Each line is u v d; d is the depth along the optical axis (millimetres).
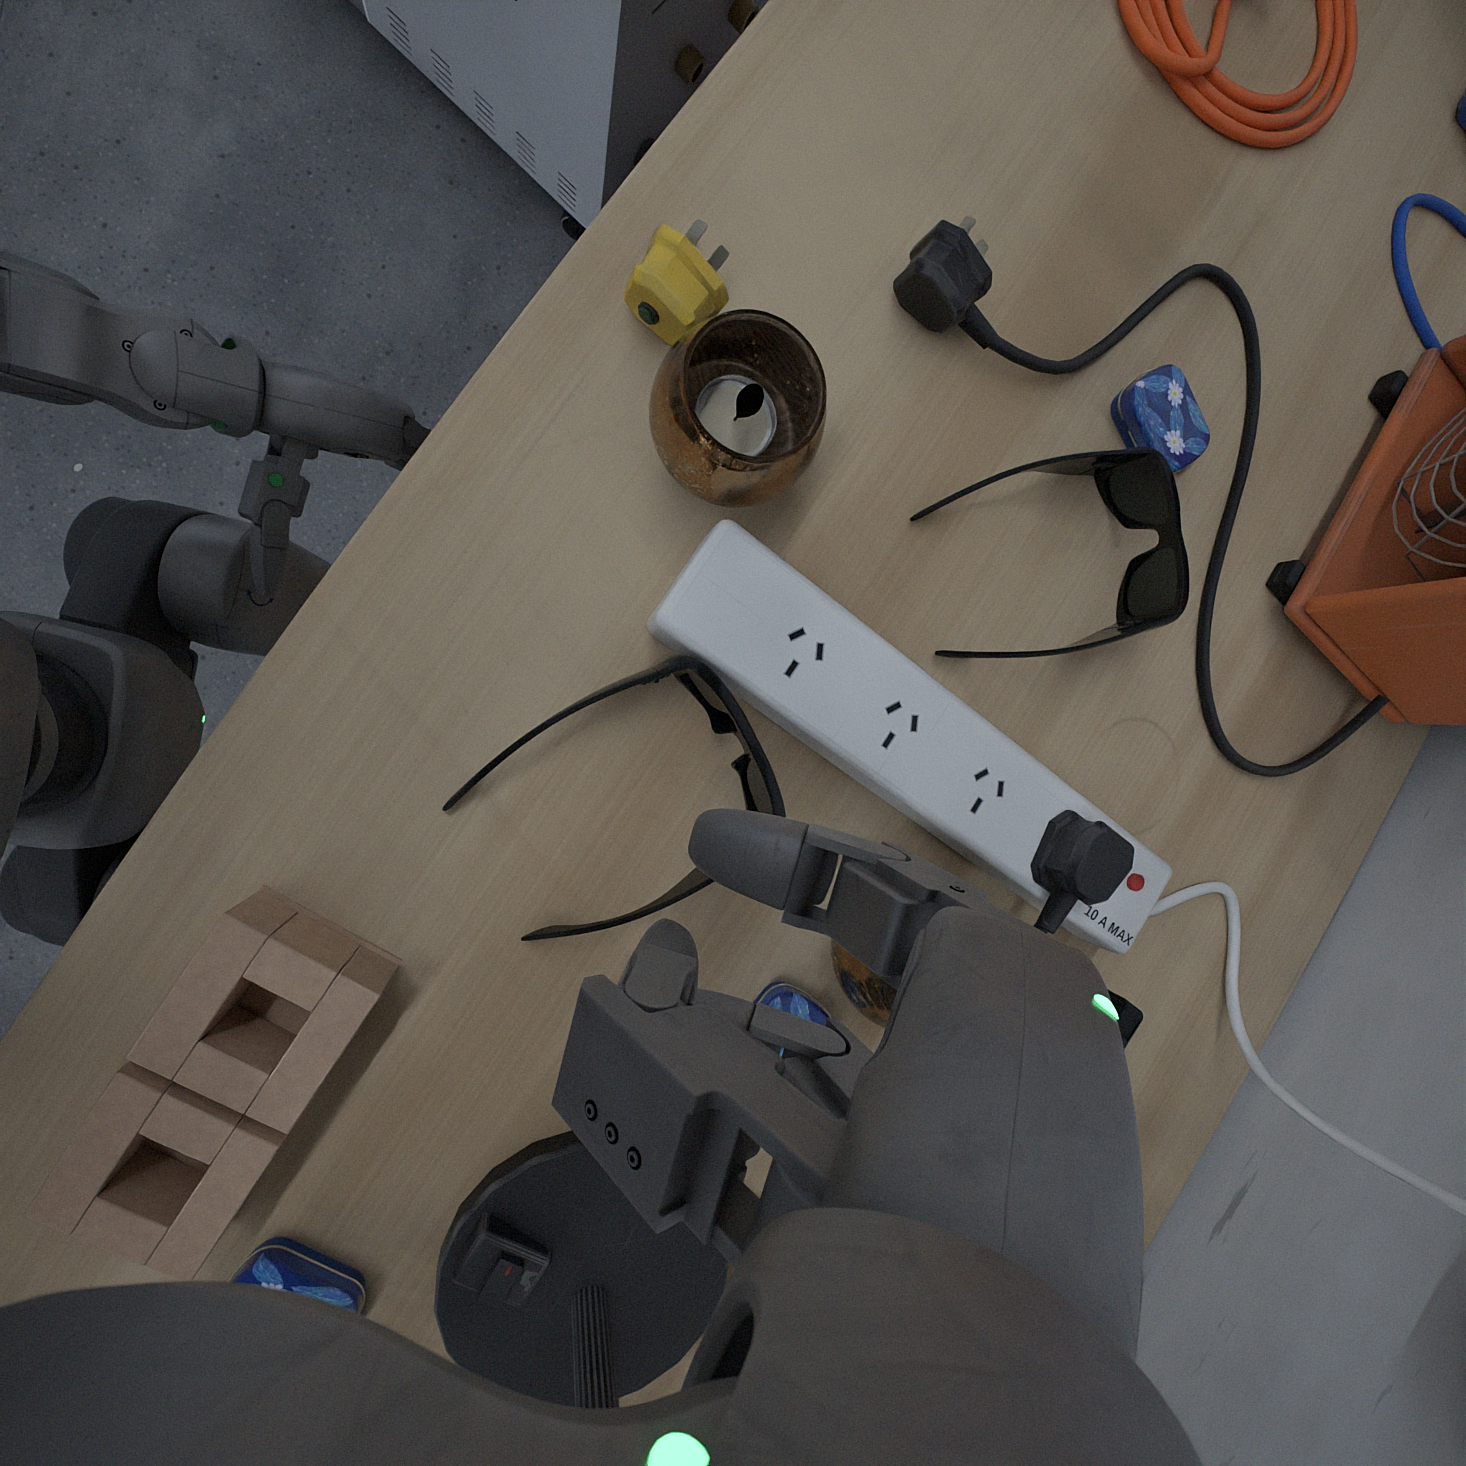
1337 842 450
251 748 286
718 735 338
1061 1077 89
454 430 299
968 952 114
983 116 355
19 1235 271
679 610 289
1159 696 405
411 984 307
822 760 352
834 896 169
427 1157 313
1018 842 338
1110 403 385
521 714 313
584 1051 121
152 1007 281
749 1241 99
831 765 354
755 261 329
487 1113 319
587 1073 120
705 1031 120
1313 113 412
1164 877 363
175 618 429
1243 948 434
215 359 331
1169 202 388
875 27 337
